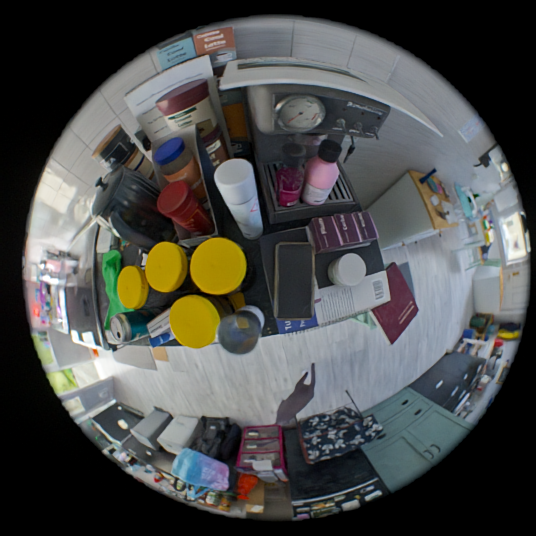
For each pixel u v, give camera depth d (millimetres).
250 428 1058
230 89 180
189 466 248
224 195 197
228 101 215
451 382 605
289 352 1211
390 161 578
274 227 394
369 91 67
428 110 157
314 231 309
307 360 1203
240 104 233
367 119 144
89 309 326
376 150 508
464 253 1396
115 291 347
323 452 525
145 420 726
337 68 82
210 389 1139
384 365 1191
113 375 1047
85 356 805
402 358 1197
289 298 305
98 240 352
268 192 335
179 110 134
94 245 365
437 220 565
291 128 167
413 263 1334
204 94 132
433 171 458
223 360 1187
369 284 343
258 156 327
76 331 298
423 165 549
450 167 463
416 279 1312
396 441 435
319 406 1133
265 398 1143
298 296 306
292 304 304
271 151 316
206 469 299
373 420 657
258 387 1159
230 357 1194
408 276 640
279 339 1225
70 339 607
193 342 206
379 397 1133
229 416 1095
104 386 795
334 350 1217
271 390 1157
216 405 1112
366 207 1214
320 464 483
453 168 457
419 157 487
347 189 343
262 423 1093
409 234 796
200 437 700
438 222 563
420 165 557
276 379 1175
